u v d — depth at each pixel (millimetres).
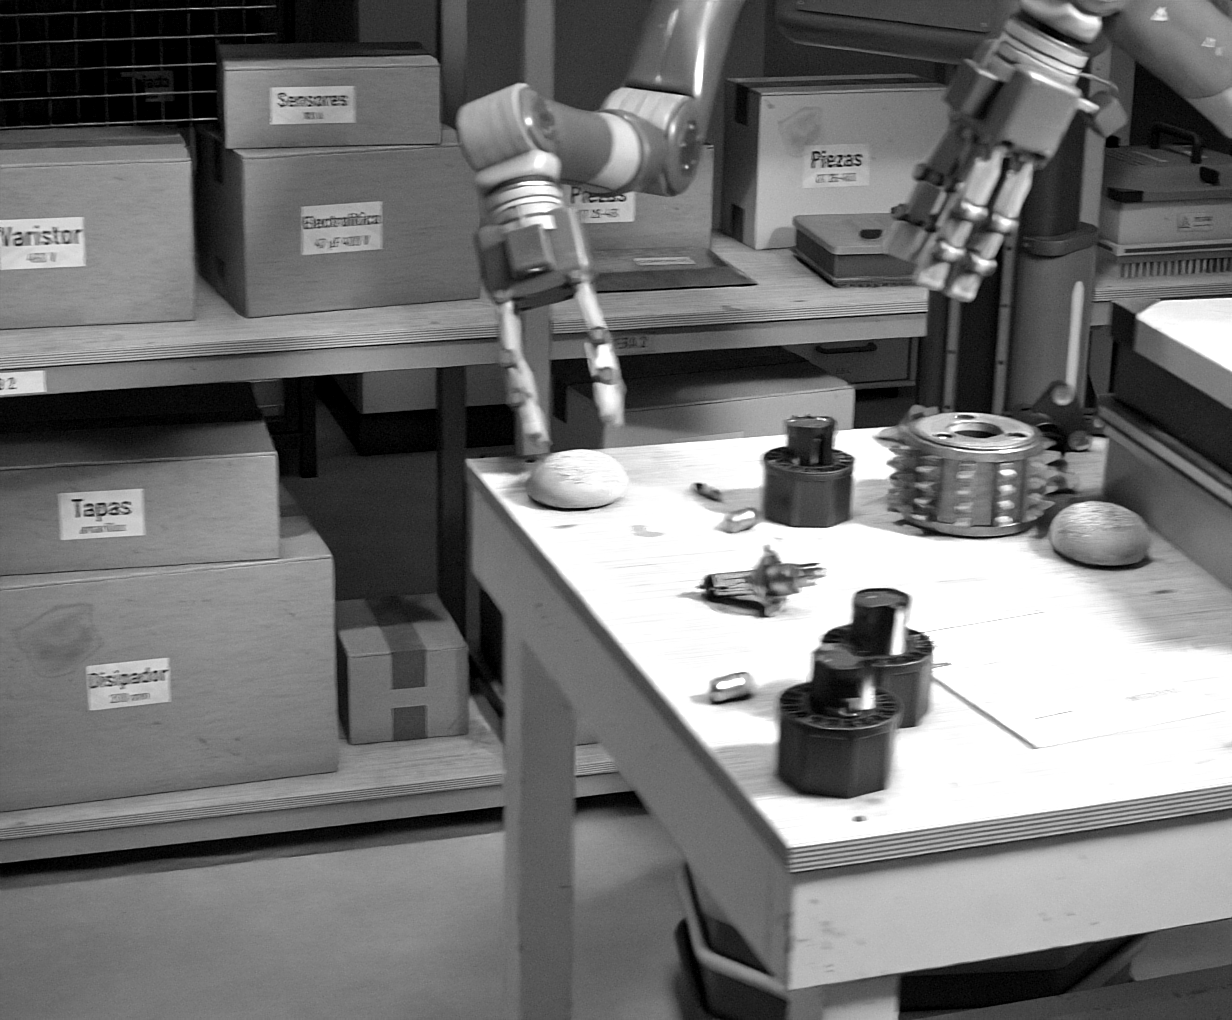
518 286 1873
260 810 2942
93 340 2725
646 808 3163
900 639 1439
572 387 3080
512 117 1888
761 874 1351
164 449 2857
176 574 2859
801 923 1316
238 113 2795
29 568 2827
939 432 1791
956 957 1359
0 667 2818
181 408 3023
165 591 2861
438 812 3026
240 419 2980
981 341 2410
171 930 2813
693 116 2189
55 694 2854
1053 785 1371
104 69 4114
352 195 2837
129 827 2899
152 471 2827
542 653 1772
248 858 2997
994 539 1778
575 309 2907
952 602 1651
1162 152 3309
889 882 1326
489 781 3029
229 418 2984
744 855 1376
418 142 2853
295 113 2809
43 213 2730
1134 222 3119
